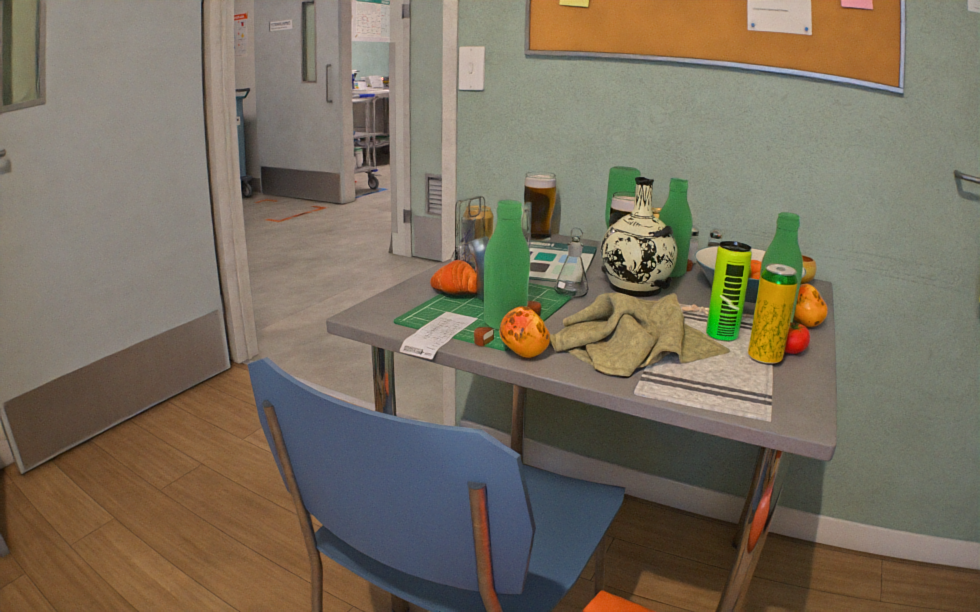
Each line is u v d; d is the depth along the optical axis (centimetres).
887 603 125.2
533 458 190.3
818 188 129.8
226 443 196.3
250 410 216.8
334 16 480.1
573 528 98.6
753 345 92.0
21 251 156.6
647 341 90.6
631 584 143.7
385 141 737.0
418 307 111.8
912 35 107.5
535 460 190.2
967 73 102.9
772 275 87.3
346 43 496.7
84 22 157.2
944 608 117.6
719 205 142.6
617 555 153.8
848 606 127.5
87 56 162.2
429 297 117.4
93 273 182.6
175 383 220.9
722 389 84.5
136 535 149.5
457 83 165.6
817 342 100.3
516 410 174.3
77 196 171.8
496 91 161.2
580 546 94.2
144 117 188.0
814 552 148.7
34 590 120.3
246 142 579.3
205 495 170.0
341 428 67.1
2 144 142.9
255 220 481.7
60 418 177.0
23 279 158.8
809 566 143.8
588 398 86.1
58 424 176.4
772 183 134.9
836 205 128.8
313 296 325.9
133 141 186.4
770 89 128.5
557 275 129.0
